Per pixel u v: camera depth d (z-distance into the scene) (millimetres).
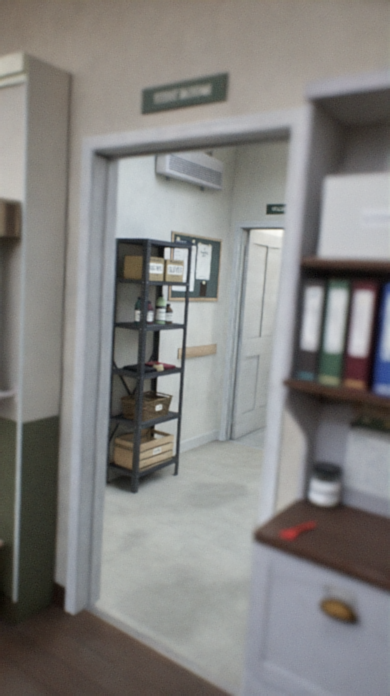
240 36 1768
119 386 4019
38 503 2371
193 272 4591
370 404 1572
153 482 4057
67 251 2320
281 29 1685
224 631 2399
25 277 2163
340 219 1351
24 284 2163
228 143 1911
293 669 1412
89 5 2145
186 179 4220
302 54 1651
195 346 4749
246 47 1759
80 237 2248
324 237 1378
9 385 2271
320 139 1426
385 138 1498
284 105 1696
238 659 2230
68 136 2266
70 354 2355
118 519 3414
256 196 4823
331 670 1349
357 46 1554
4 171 2189
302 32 1646
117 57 2080
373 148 1518
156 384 4309
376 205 1300
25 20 2370
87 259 2242
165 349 4423
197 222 4562
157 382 4392
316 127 1397
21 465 2267
